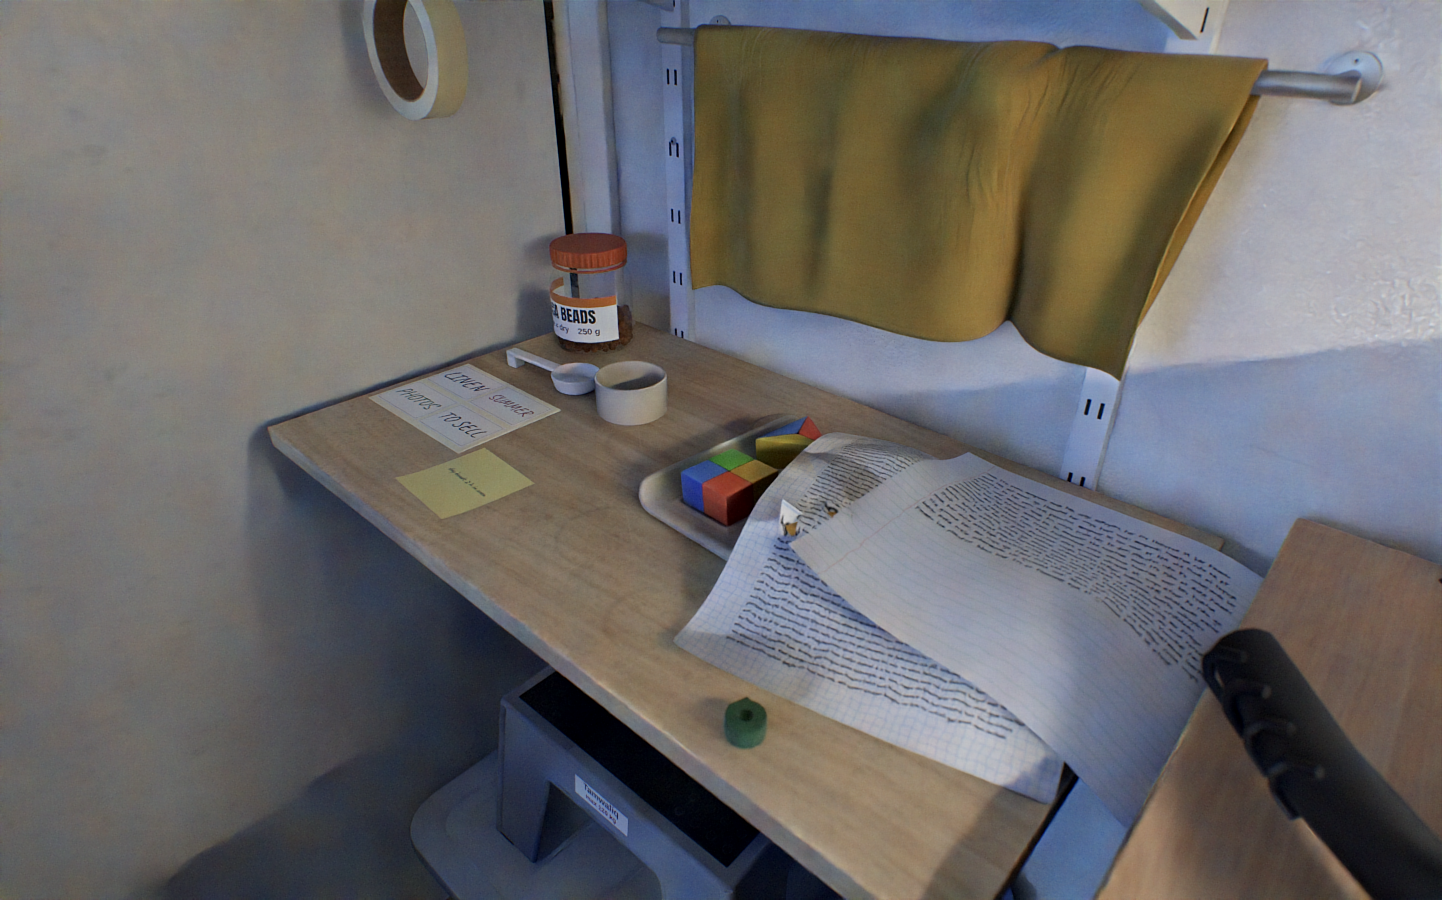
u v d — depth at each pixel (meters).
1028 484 0.642
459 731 1.067
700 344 0.897
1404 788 0.358
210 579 0.757
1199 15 0.473
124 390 0.654
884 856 0.370
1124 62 0.464
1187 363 0.570
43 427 0.623
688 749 0.420
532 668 1.131
